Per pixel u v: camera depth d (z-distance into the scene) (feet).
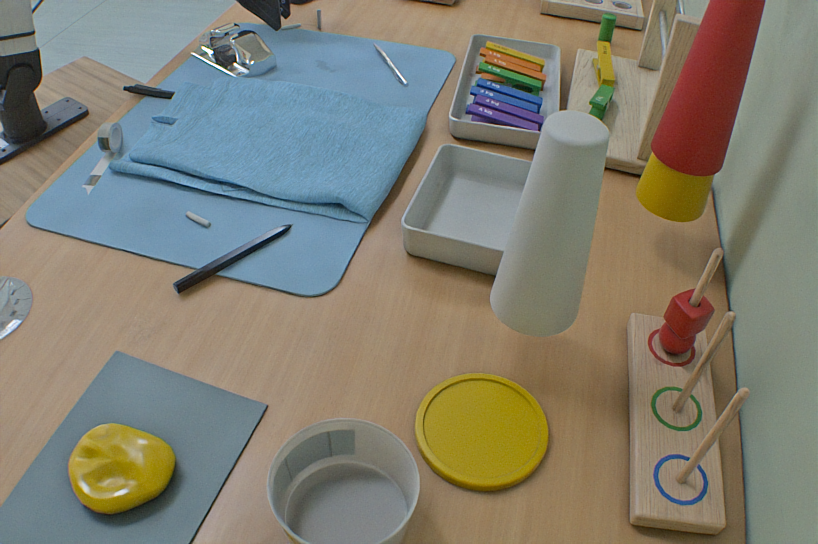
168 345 1.849
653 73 2.971
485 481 1.561
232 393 1.735
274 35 3.213
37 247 2.113
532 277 1.564
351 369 1.818
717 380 1.821
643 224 2.293
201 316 1.930
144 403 1.697
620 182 2.461
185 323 1.909
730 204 2.247
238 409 1.701
